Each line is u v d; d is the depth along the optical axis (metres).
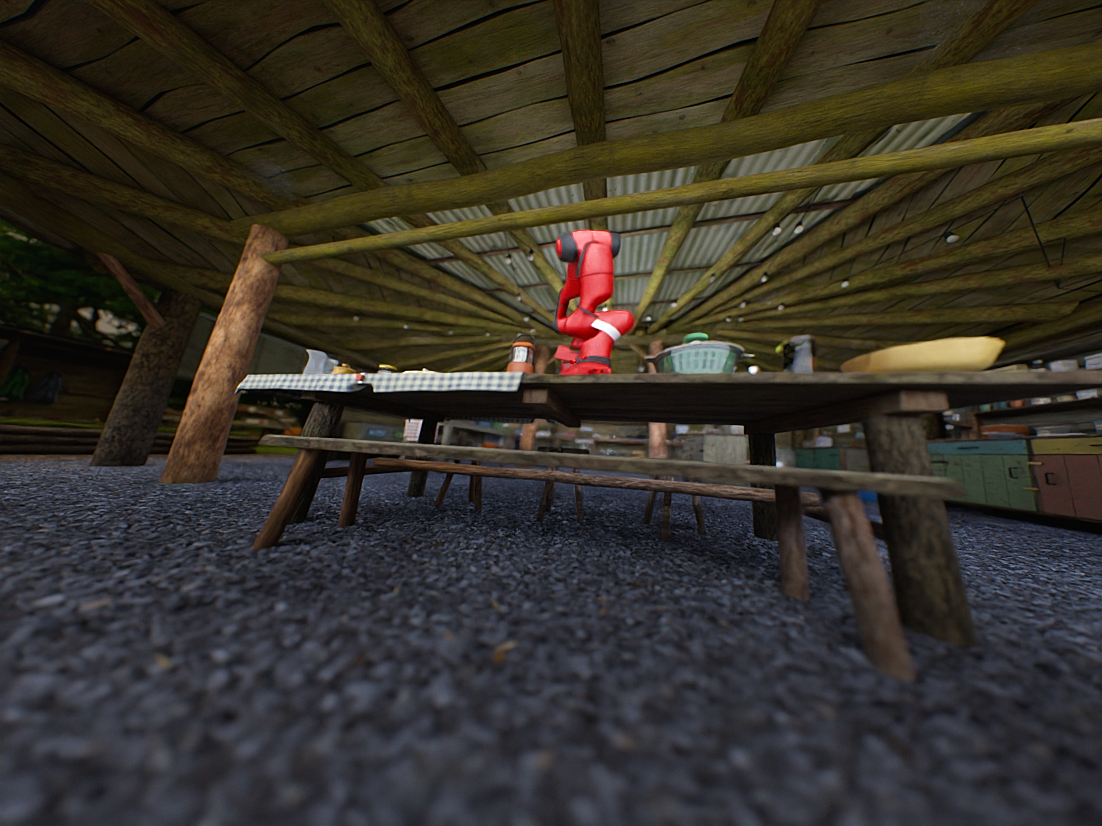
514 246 2.409
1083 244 1.728
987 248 1.823
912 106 1.041
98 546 0.700
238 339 1.733
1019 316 2.145
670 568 0.799
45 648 0.385
